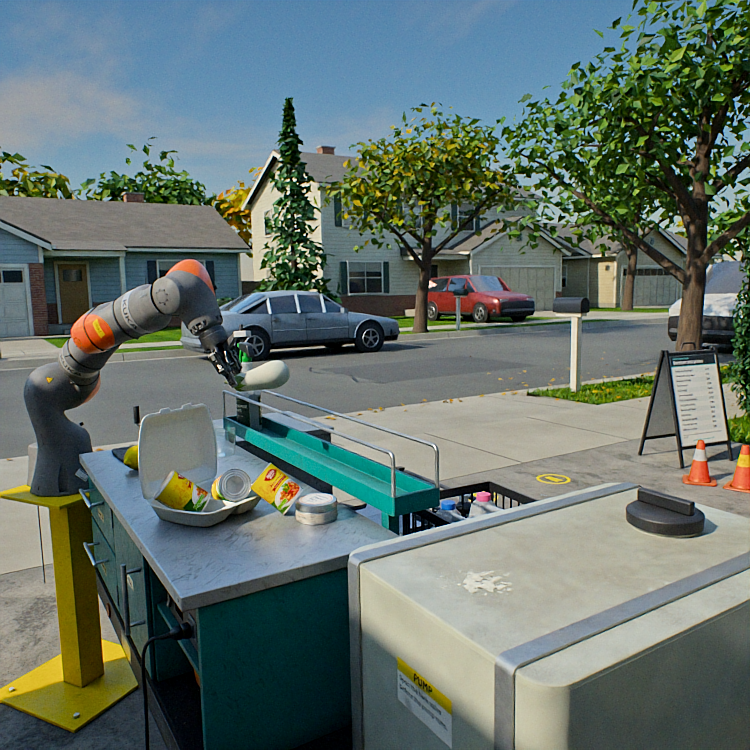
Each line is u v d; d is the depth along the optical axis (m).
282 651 1.269
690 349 9.339
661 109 8.462
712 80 7.732
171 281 1.716
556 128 9.140
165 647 1.537
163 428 1.597
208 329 1.765
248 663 1.233
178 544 1.377
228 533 1.434
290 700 1.290
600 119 8.429
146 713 1.269
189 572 1.239
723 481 4.699
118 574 1.813
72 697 2.314
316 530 1.442
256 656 1.240
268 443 2.008
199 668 1.199
